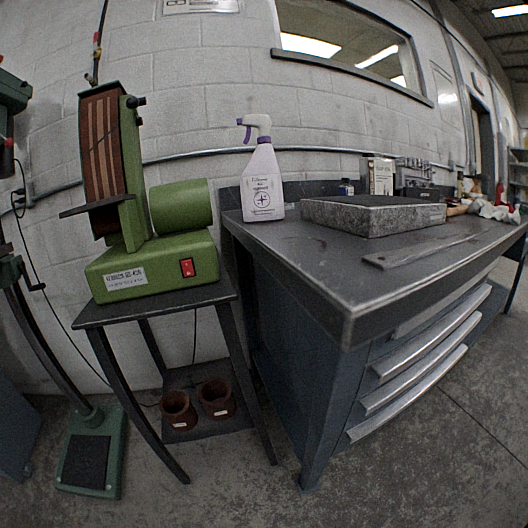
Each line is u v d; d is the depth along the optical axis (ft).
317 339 1.218
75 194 2.079
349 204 1.128
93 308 1.178
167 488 1.652
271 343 2.397
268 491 1.688
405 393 1.185
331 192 3.090
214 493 1.664
